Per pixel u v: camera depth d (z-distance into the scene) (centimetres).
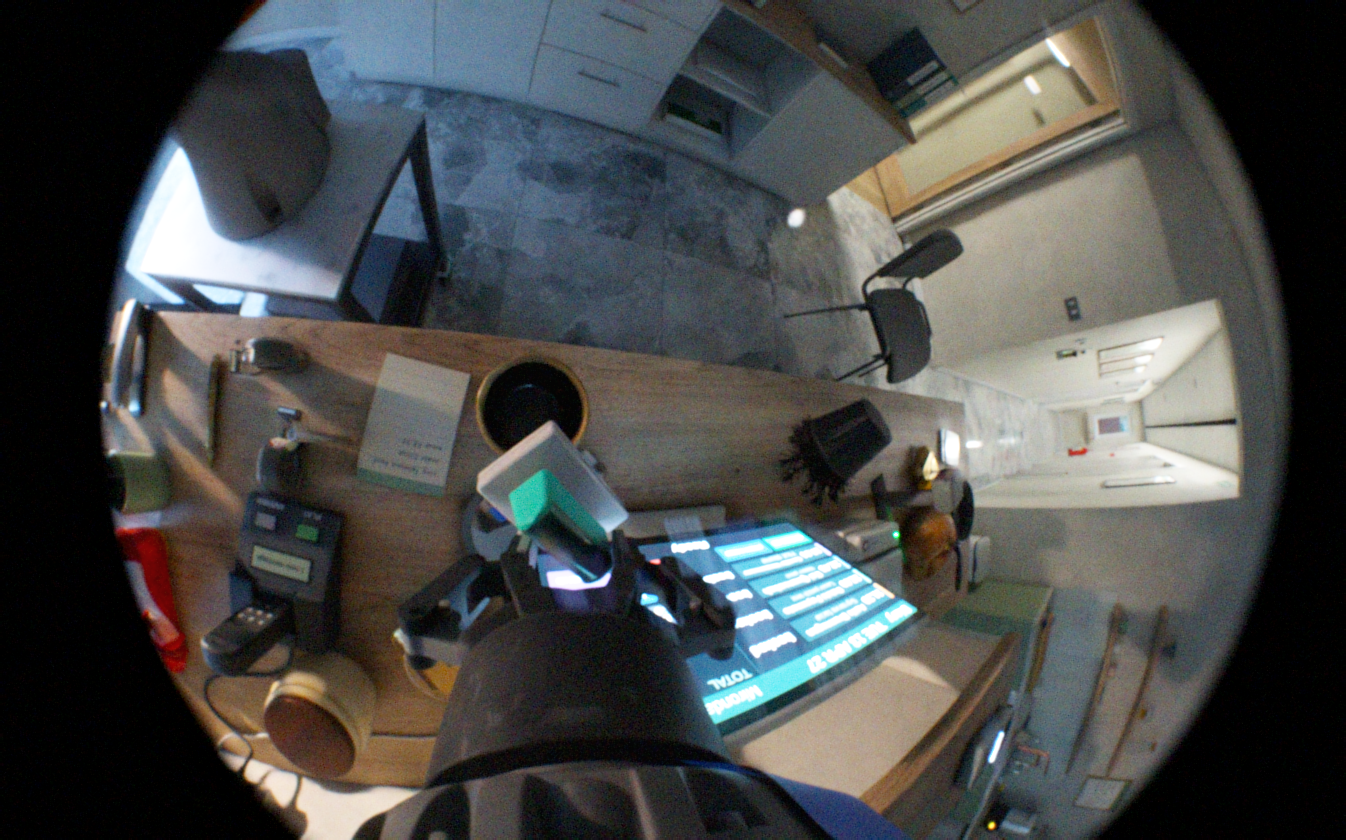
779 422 61.9
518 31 80.5
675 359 53.1
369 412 31.2
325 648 20.7
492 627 10.1
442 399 35.8
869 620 28.6
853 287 211.9
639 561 17.0
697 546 39.0
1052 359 219.4
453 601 11.5
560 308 117.8
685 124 141.8
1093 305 144.7
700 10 80.8
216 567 17.4
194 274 20.4
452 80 97.3
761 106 126.2
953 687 45.4
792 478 57.8
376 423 31.5
